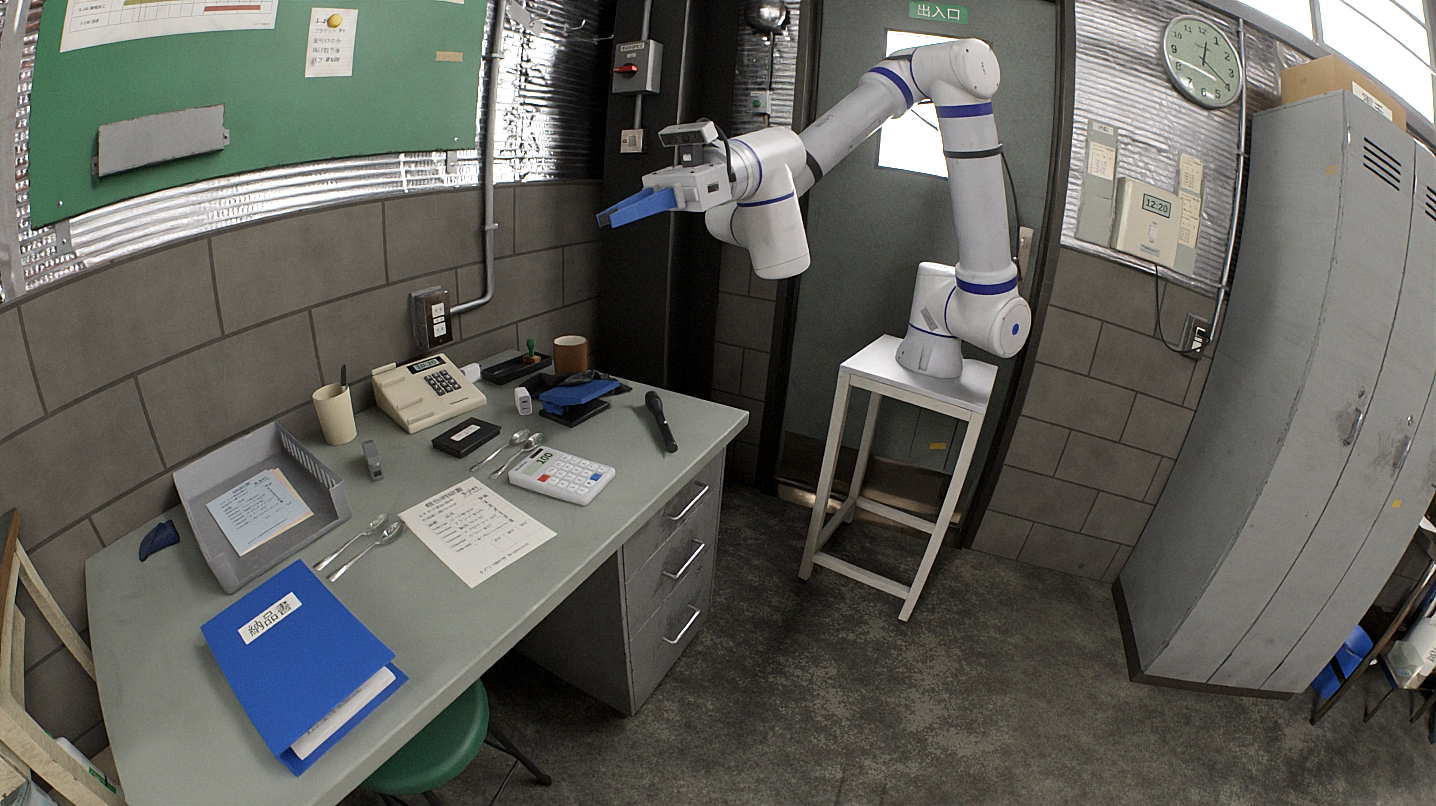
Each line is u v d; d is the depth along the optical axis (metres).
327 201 0.748
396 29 0.699
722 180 0.649
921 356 1.287
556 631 1.001
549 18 1.070
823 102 1.536
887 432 1.891
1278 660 0.740
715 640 1.368
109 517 0.398
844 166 1.600
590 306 1.677
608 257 1.582
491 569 0.593
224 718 0.276
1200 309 1.083
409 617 0.493
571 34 1.167
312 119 0.631
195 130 0.407
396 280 0.974
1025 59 1.160
